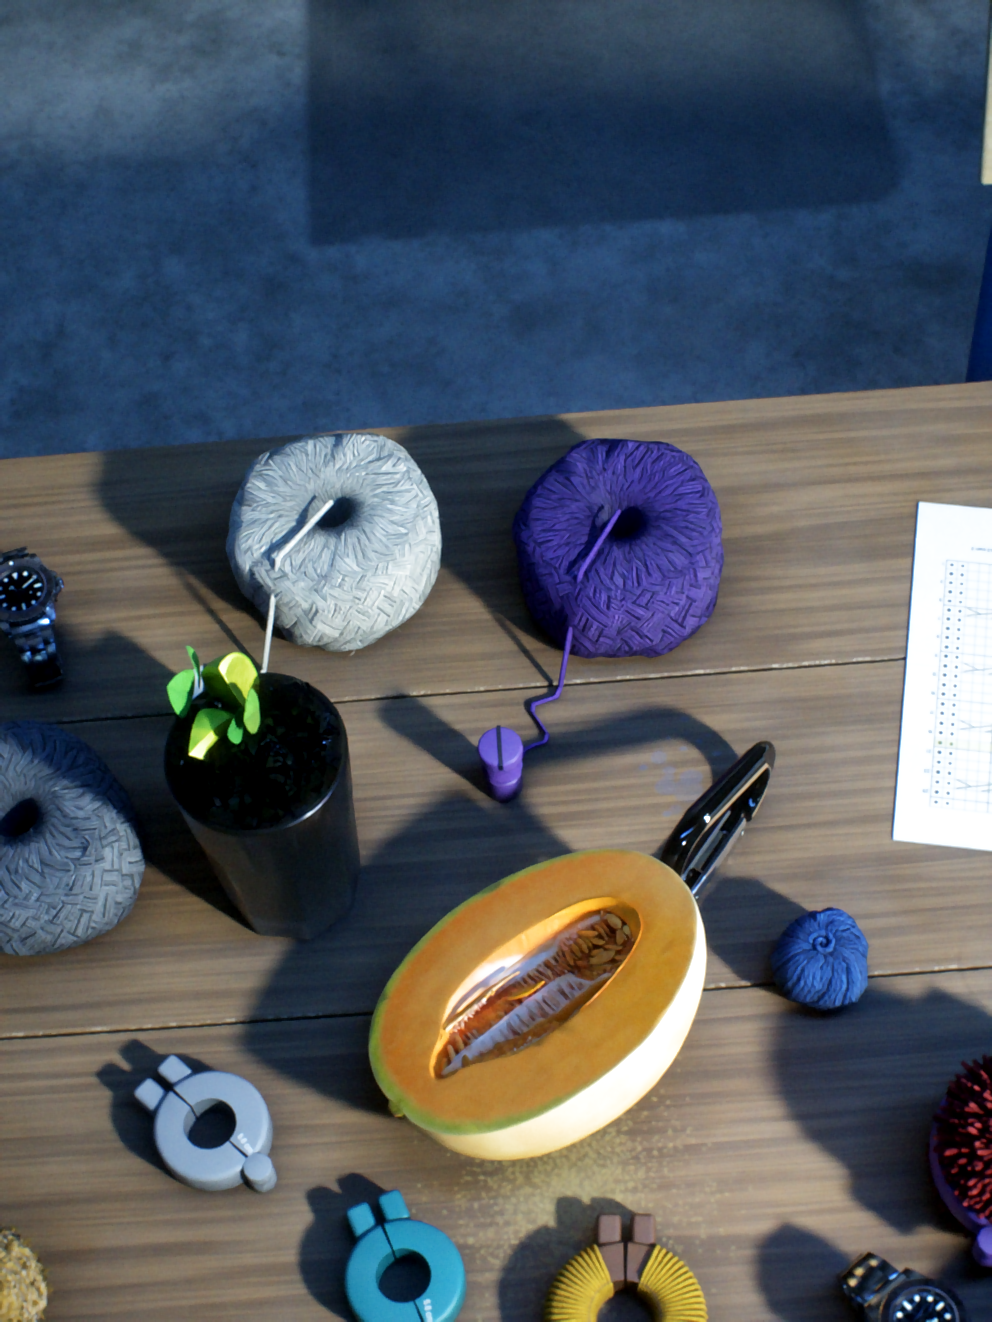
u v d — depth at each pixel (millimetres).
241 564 1212
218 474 1320
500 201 2396
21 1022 1153
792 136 2419
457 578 1274
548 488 1218
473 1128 1025
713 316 2300
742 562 1268
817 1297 1058
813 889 1165
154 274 2374
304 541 1208
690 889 1156
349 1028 1141
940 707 1212
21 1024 1152
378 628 1234
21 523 1311
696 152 2415
